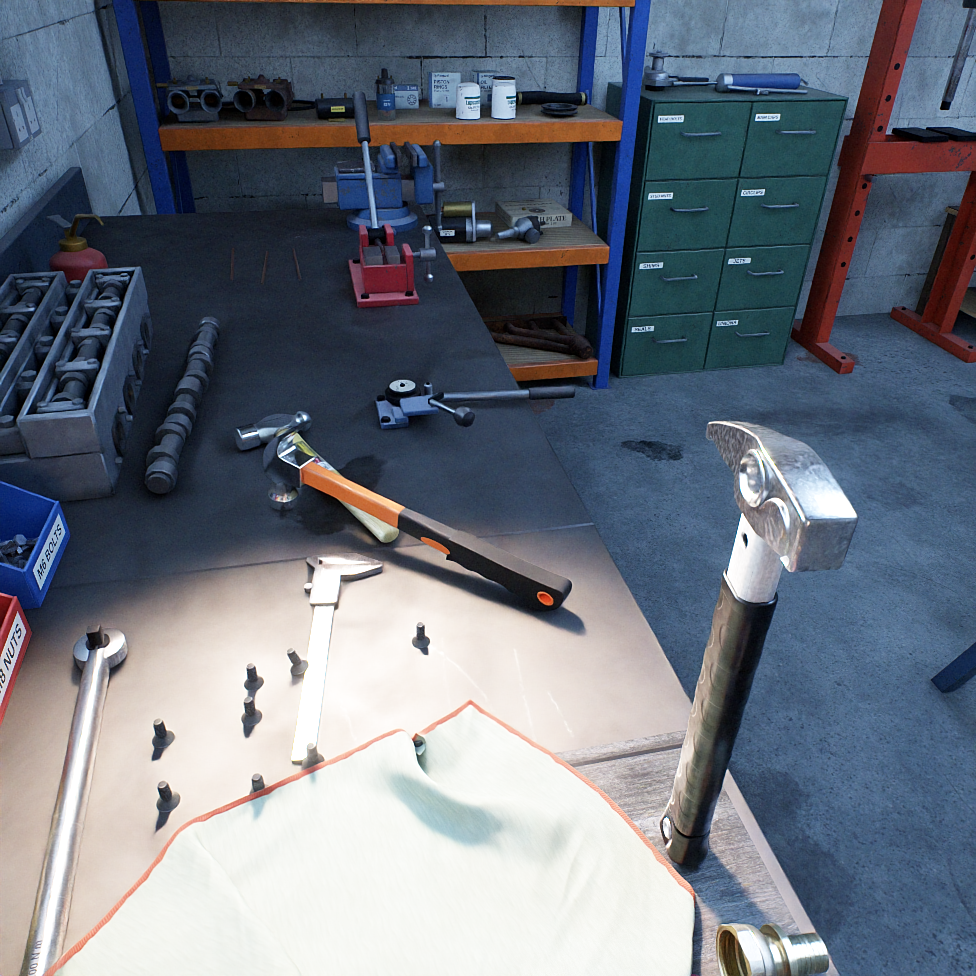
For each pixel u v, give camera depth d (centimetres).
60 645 64.9
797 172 281.0
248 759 56.1
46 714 59.1
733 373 318.4
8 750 56.4
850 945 133.7
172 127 227.0
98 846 50.5
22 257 124.2
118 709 59.6
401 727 58.7
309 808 52.7
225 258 146.9
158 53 252.9
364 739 57.8
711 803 46.3
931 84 320.7
